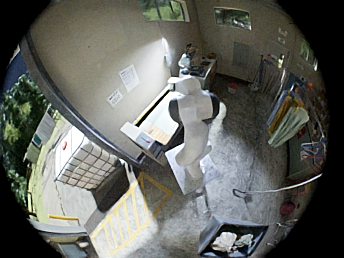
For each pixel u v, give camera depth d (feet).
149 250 2.067
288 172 1.934
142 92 4.501
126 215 3.921
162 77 5.296
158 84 5.247
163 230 3.101
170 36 4.292
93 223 3.214
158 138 3.513
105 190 5.182
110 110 3.407
